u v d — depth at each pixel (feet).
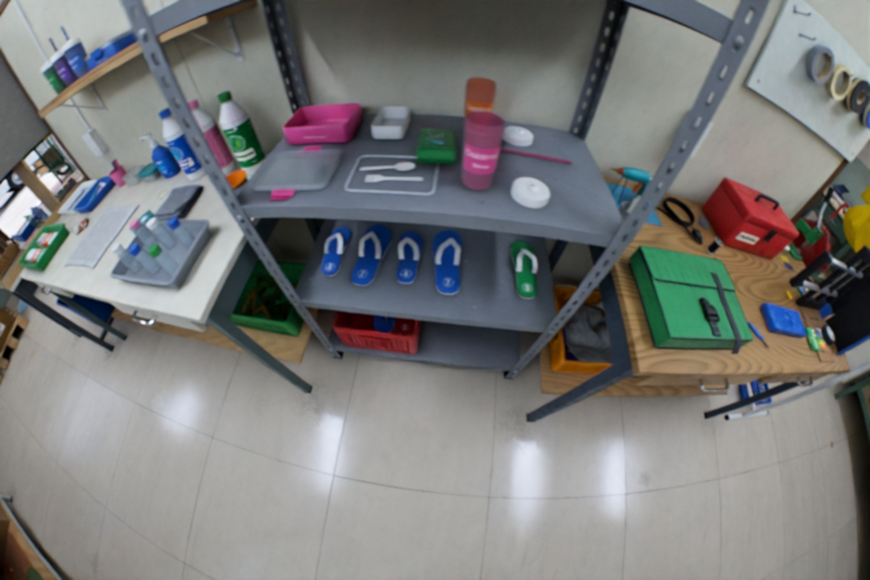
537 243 3.015
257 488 3.085
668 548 2.352
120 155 2.718
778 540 1.819
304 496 3.071
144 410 3.529
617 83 1.697
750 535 2.065
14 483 2.225
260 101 2.250
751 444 2.836
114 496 2.709
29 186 2.277
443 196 1.620
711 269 1.583
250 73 1.996
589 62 1.630
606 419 3.443
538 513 2.895
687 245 1.941
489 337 3.761
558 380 3.283
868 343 2.166
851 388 2.323
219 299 1.966
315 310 3.885
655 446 3.149
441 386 3.829
